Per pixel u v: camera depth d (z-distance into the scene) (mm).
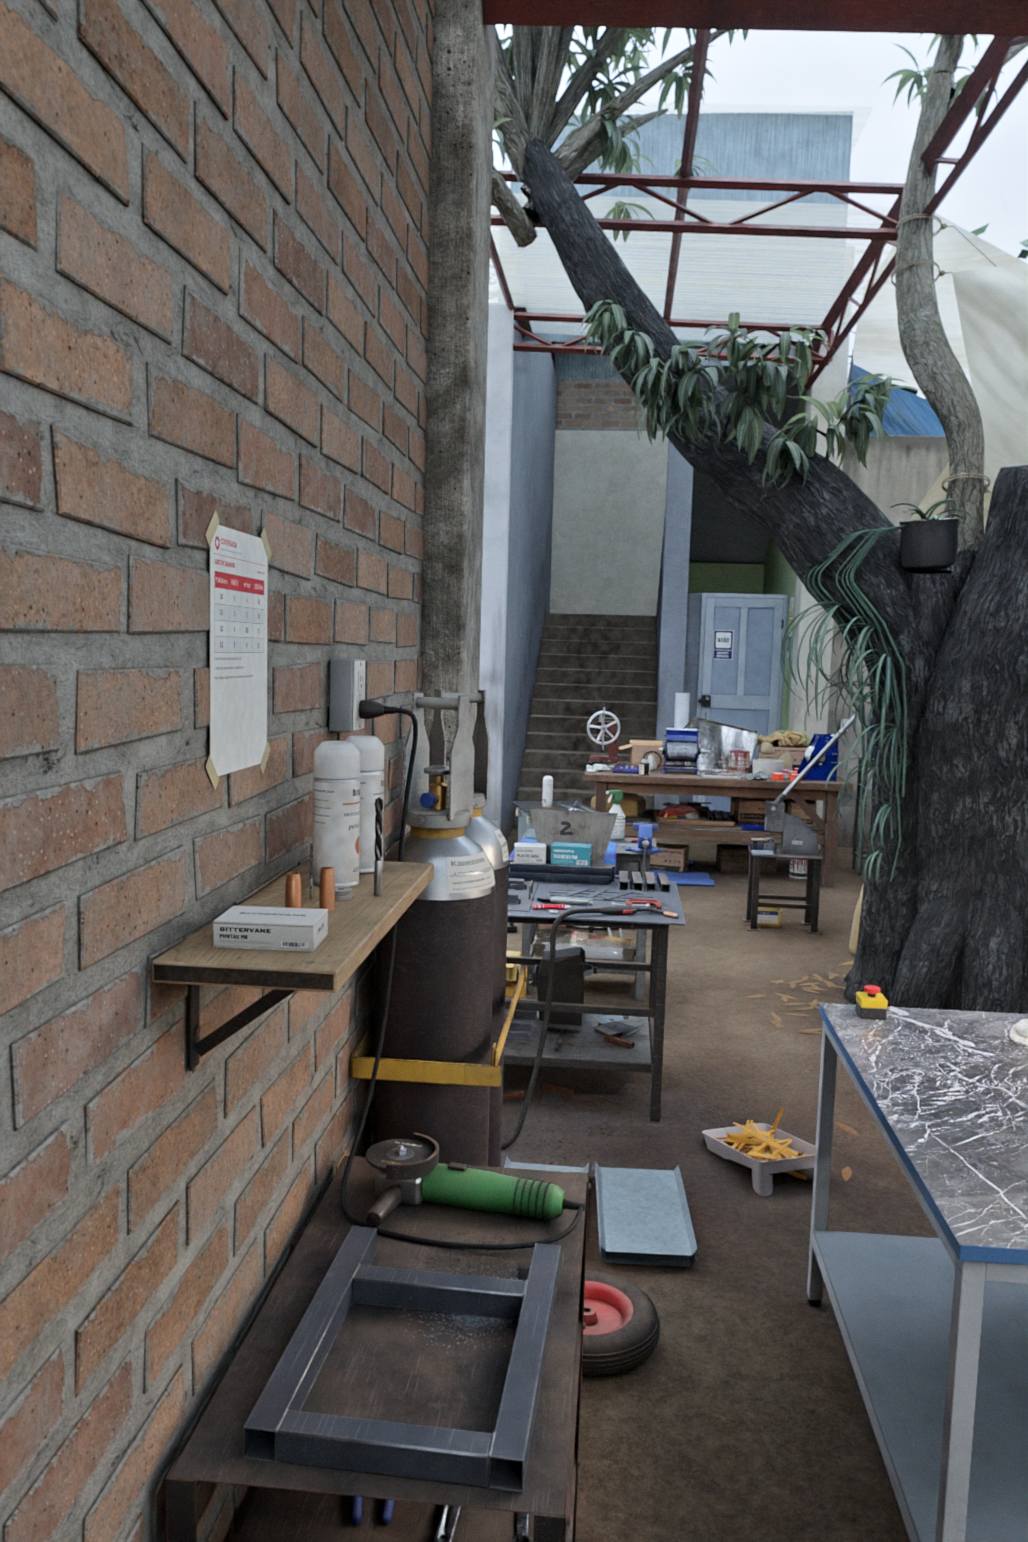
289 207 1556
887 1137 2400
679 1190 3753
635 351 6045
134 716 1112
